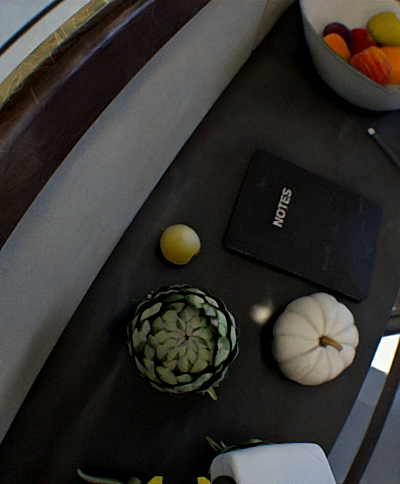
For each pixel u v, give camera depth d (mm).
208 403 434
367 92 500
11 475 372
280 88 581
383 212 539
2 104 108
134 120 301
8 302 249
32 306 298
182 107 407
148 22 150
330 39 532
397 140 587
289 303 481
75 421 407
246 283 482
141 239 481
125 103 265
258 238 488
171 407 427
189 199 504
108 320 448
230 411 434
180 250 440
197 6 186
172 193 504
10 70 110
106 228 391
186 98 401
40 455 387
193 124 500
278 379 452
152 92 301
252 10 425
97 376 427
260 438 428
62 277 337
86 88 139
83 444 400
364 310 491
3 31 94
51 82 119
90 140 247
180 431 420
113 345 440
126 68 160
